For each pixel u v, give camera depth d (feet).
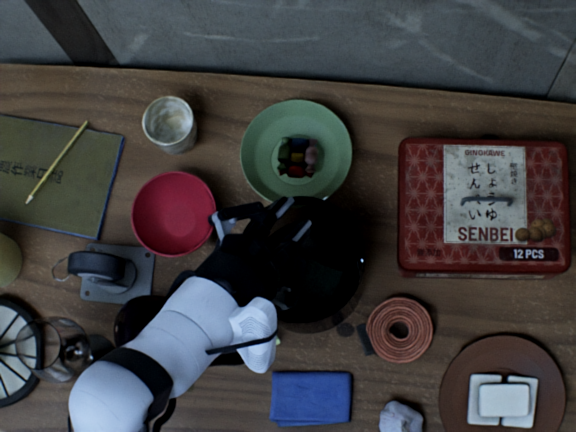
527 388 3.814
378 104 4.261
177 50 4.355
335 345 4.050
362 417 3.975
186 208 4.199
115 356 2.726
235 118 4.304
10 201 4.273
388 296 4.075
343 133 4.126
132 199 4.265
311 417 3.953
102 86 4.396
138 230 4.069
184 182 4.135
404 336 4.033
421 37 3.903
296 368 4.043
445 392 3.908
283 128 4.229
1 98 4.432
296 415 3.961
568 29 3.612
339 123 4.128
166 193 4.175
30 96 4.420
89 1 3.871
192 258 4.183
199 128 4.309
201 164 4.272
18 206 4.264
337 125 4.141
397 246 3.828
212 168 4.263
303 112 4.195
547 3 3.415
